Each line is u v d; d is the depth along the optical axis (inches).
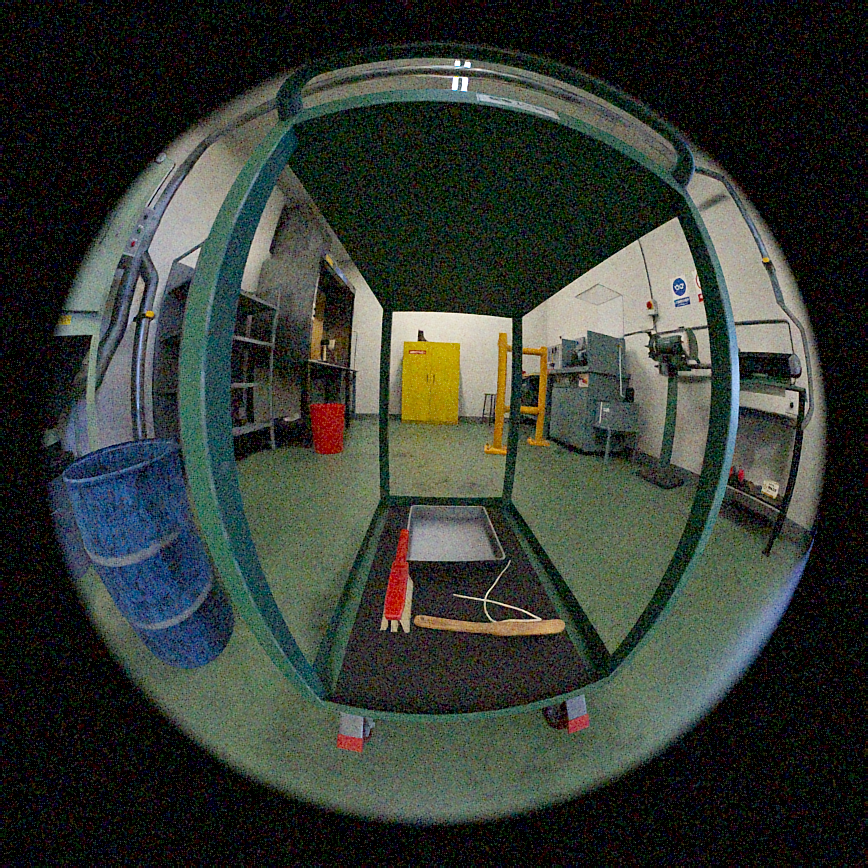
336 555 30.38
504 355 85.29
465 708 8.05
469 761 5.43
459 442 106.96
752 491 18.86
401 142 4.91
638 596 18.99
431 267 18.05
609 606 19.14
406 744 7.09
